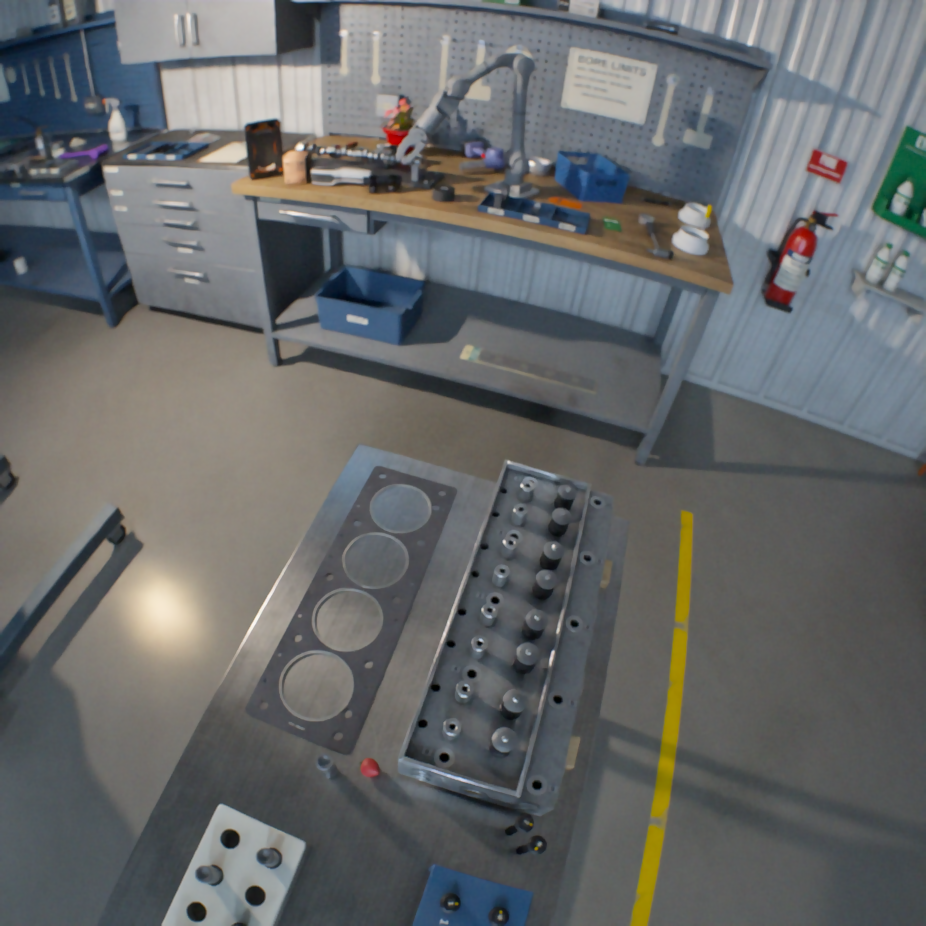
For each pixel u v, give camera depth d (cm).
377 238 264.4
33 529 178.4
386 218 180.4
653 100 178.0
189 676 151.1
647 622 175.9
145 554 177.6
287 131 234.7
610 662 165.7
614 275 243.2
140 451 209.0
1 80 231.4
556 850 59.4
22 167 213.6
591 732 70.3
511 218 169.0
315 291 259.8
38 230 313.3
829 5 130.6
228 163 198.0
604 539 81.5
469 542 90.3
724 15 148.7
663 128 184.6
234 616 166.3
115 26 204.6
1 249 281.8
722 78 162.6
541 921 53.3
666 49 162.2
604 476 218.9
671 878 121.2
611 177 181.5
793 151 175.1
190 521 188.8
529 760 58.0
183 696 146.7
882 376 226.0
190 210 217.5
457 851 58.9
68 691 141.3
